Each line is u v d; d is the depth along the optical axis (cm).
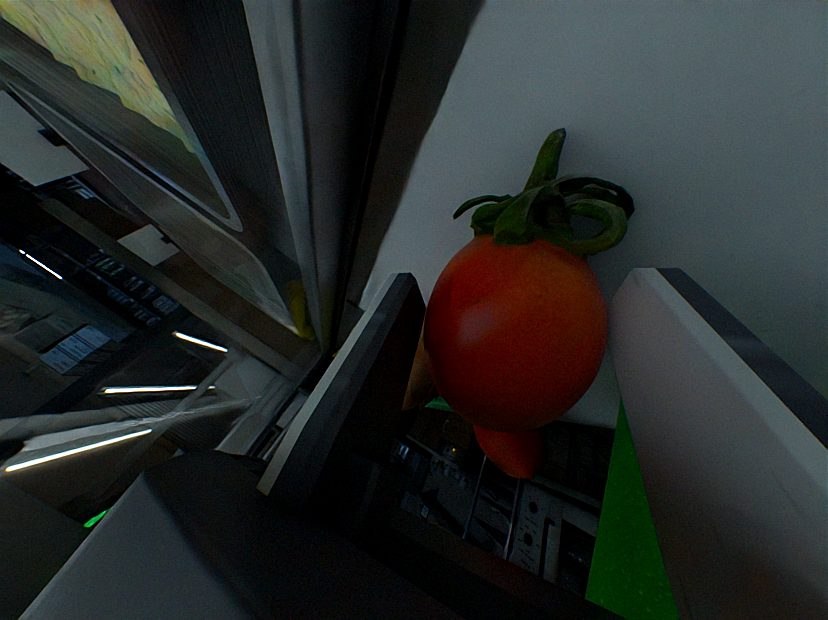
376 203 10.1
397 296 5.8
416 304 6.7
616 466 8.7
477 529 198.7
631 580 6.1
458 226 8.8
